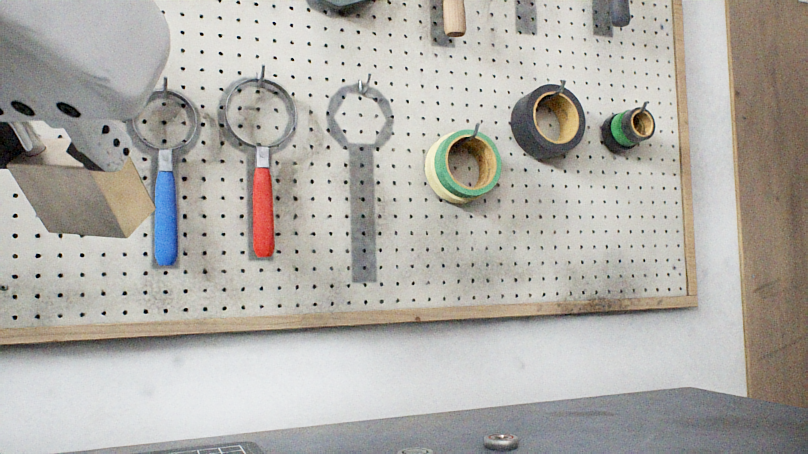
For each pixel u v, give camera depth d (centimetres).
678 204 126.8
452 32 107.3
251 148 100.6
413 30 110.8
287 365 102.9
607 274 120.5
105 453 89.2
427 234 109.5
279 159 101.9
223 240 98.4
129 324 92.9
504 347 115.5
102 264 92.7
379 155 107.4
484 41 115.1
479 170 112.2
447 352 111.9
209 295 97.2
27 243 89.9
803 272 138.5
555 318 119.2
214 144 98.8
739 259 134.0
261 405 101.2
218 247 98.1
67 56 21.3
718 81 135.3
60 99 24.0
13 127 32.1
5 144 33.0
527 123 110.3
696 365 129.0
